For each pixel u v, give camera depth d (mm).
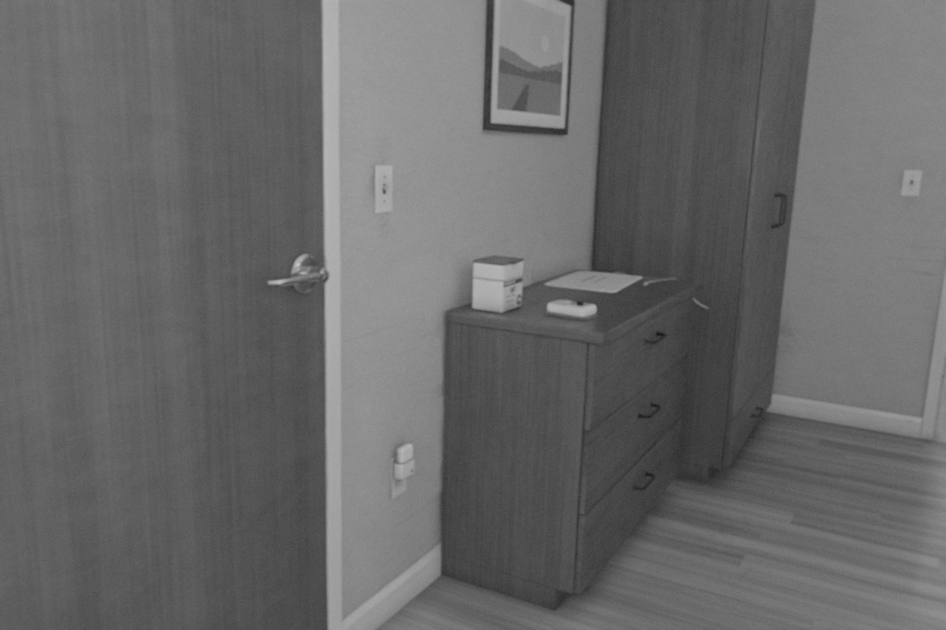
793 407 4072
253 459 1691
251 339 1641
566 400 2174
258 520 1728
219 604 1658
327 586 1981
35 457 1262
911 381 3807
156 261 1414
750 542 2747
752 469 3379
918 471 3417
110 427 1374
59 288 1261
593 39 3033
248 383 1650
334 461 1934
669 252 3139
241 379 1631
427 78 2097
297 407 1793
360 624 2123
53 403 1277
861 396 3922
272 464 1745
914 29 3569
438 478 2415
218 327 1559
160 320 1437
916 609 2375
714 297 3085
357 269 1938
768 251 3389
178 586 1554
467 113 2296
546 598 2309
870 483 3275
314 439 1860
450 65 2186
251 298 1627
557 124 2813
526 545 2312
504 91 2444
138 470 1437
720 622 2276
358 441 2031
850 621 2303
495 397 2279
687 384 3192
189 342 1501
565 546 2251
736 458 3495
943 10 3507
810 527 2872
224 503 1633
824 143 3815
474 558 2407
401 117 2017
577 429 2172
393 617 2250
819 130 3816
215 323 1551
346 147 1844
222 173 1520
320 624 1971
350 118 1844
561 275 3003
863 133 3731
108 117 1298
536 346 2190
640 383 2517
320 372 1848
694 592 2425
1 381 1199
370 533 2131
